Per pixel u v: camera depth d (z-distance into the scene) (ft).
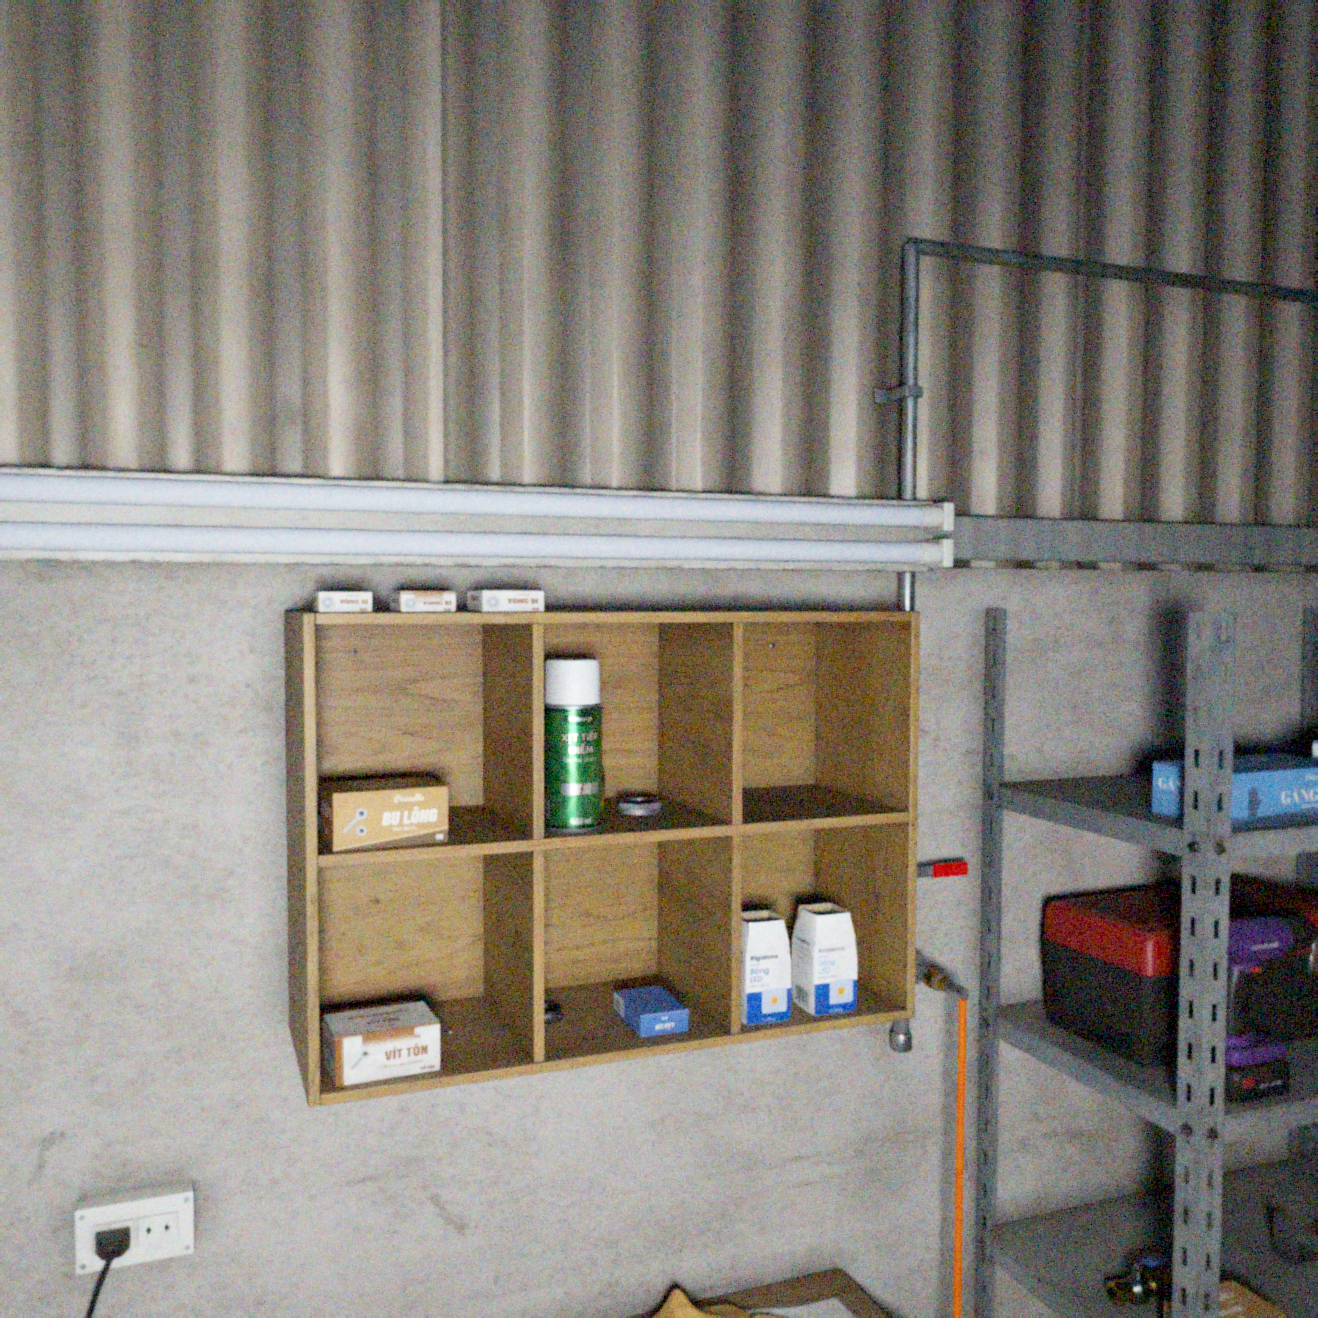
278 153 4.614
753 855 5.389
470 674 4.877
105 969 4.444
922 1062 5.800
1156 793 5.012
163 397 4.499
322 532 4.271
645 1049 4.394
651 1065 5.274
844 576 5.517
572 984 5.100
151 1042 4.514
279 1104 4.697
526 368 4.932
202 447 4.543
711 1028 4.594
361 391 4.711
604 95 5.031
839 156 5.483
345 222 4.641
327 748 4.682
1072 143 5.882
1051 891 6.039
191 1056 4.569
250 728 4.592
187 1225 4.485
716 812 4.630
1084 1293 5.407
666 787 5.108
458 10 4.782
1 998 4.322
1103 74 6.028
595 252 5.077
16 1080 4.352
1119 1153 6.282
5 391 4.243
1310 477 6.672
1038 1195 6.098
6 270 4.227
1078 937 5.475
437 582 4.830
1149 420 6.238
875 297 5.517
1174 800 4.926
